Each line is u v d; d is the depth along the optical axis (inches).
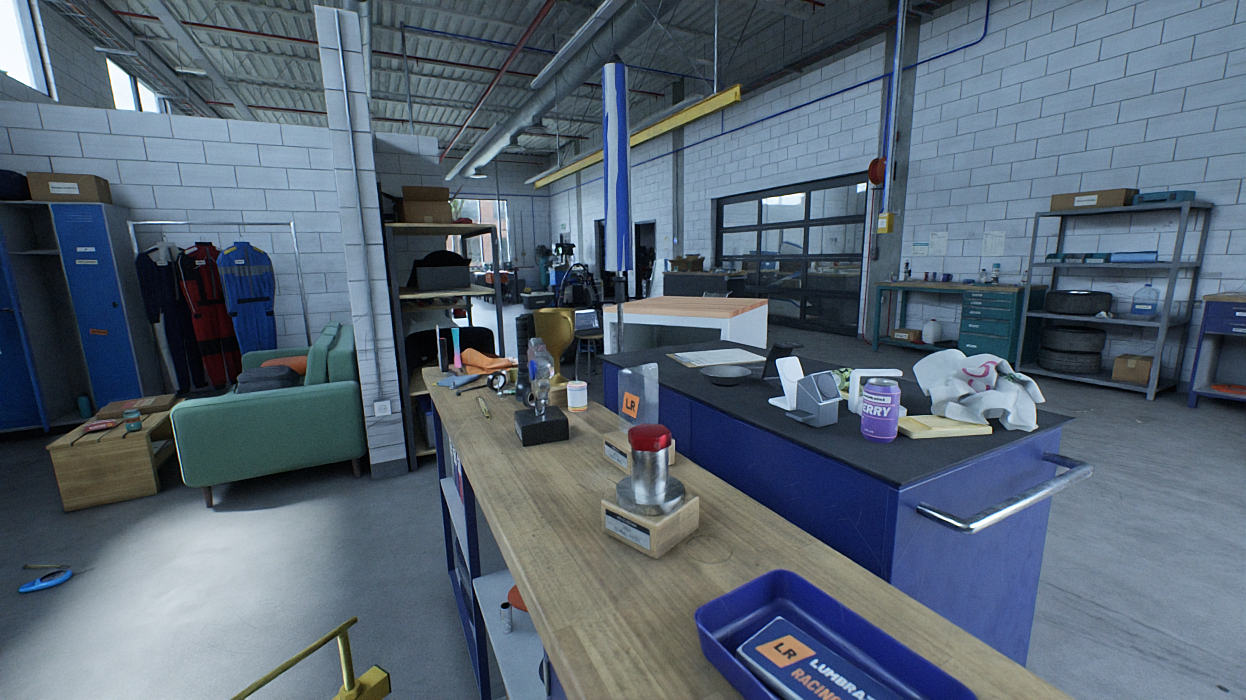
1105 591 71.72
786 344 52.12
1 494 110.80
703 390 53.82
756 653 17.60
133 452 106.00
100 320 149.41
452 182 645.37
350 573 79.87
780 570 20.79
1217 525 87.74
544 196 703.61
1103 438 128.21
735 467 48.01
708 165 379.85
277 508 101.60
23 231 146.94
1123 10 169.70
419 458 125.50
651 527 23.93
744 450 46.52
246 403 101.20
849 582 22.19
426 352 149.48
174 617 70.81
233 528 94.30
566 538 26.17
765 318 109.42
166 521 97.45
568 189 637.74
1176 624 65.22
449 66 320.16
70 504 102.27
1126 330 177.32
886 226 191.16
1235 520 89.18
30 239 149.59
